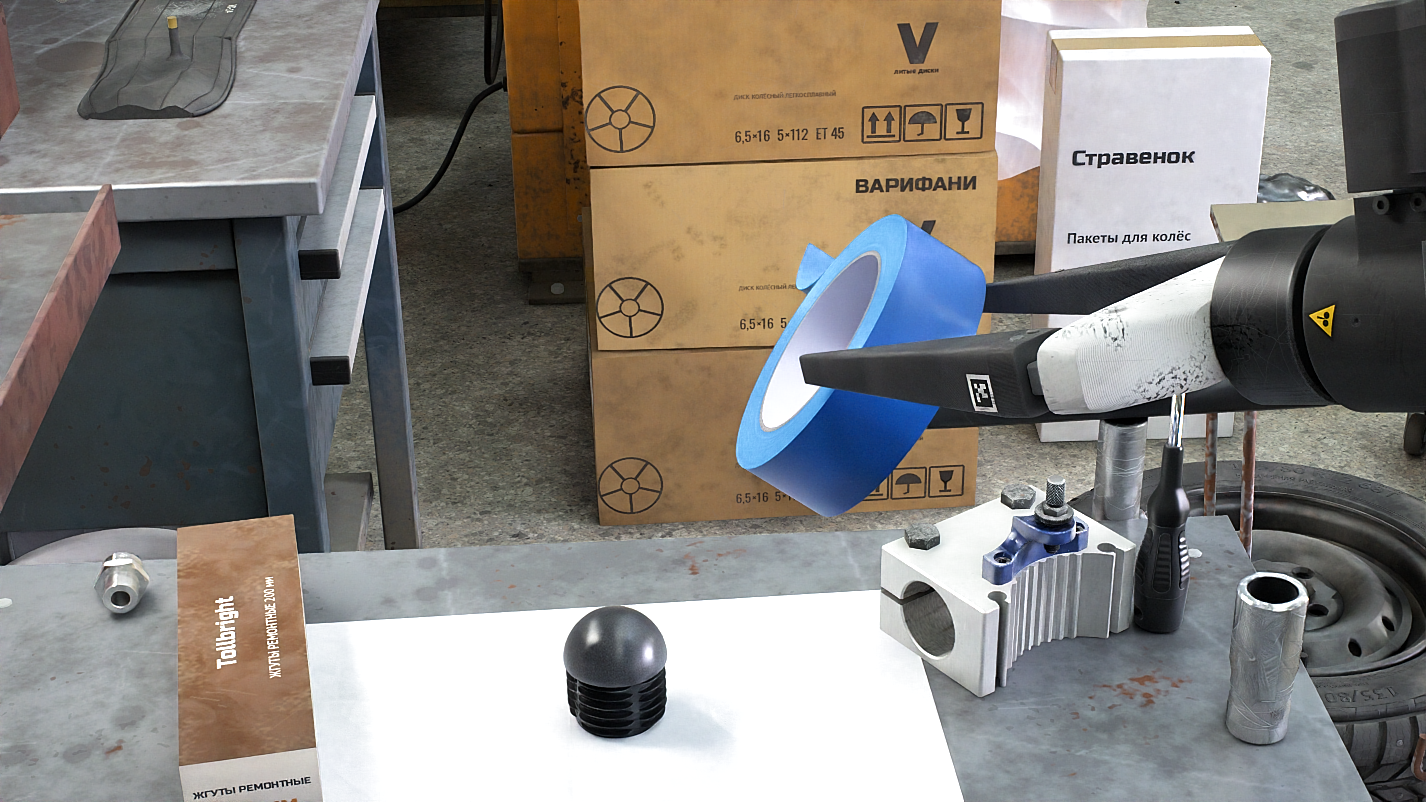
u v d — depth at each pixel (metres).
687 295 2.668
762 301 2.676
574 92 3.288
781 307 2.680
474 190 3.803
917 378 0.723
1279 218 1.468
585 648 1.045
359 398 3.122
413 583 1.190
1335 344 0.633
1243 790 1.020
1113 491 1.226
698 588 1.181
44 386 0.804
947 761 1.043
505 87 3.677
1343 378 0.638
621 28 2.507
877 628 1.144
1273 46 4.416
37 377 0.795
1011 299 0.829
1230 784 1.025
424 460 2.959
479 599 1.175
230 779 0.983
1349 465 2.909
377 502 2.862
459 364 3.212
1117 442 1.208
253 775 0.984
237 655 1.050
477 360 3.223
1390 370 0.623
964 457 2.797
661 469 2.770
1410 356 0.615
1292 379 0.656
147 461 1.716
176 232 1.615
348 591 1.184
